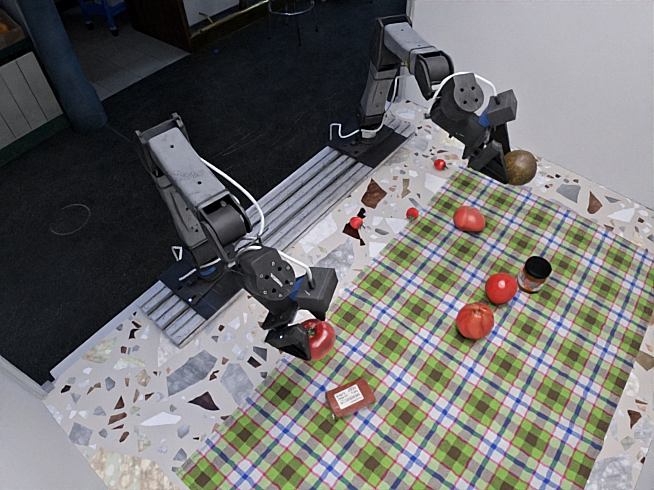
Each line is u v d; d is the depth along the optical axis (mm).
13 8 2361
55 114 2730
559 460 832
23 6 2148
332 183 1334
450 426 887
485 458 843
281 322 699
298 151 2597
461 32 1336
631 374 942
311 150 2601
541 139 1385
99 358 994
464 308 1008
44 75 2579
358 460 848
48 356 1771
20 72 2426
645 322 1025
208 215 674
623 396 910
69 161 2594
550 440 859
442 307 1070
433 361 977
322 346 769
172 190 846
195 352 1004
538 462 832
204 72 3218
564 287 1098
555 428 871
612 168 1281
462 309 1012
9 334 1836
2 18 2418
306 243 1207
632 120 1156
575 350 986
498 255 1169
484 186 1340
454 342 1009
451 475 825
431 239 1208
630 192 1287
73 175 2509
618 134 1207
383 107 1255
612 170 1285
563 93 1244
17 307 1927
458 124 843
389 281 1122
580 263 1146
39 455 618
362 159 1358
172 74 3216
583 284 1103
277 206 1276
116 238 2189
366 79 3105
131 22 3713
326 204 1245
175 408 919
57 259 2107
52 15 2251
